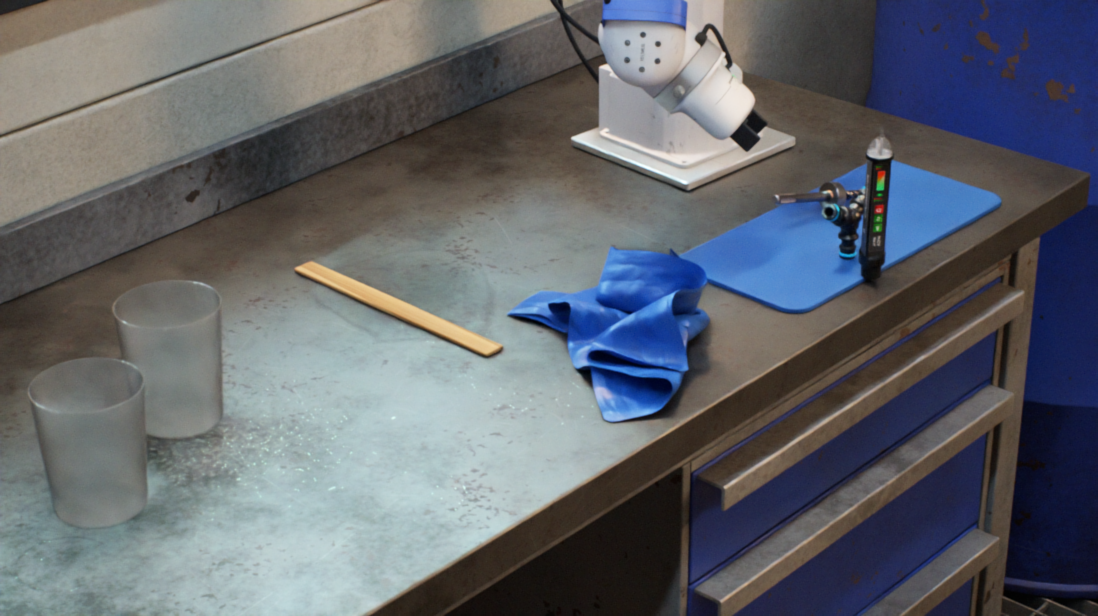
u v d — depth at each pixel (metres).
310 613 1.619
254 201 2.273
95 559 1.683
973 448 2.415
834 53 3.089
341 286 2.086
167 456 1.819
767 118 2.465
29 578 1.661
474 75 2.481
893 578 2.363
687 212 2.242
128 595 1.640
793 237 2.177
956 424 2.318
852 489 2.205
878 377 2.154
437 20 2.445
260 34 2.249
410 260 2.147
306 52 2.306
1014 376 2.421
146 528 1.722
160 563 1.678
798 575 2.198
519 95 2.531
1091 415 2.795
